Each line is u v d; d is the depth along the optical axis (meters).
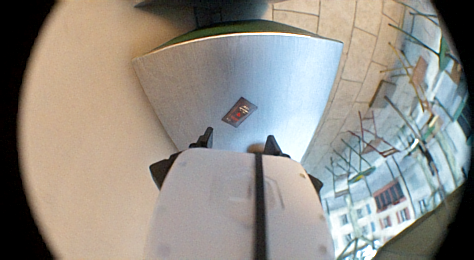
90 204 0.089
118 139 0.174
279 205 0.062
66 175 0.060
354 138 2.007
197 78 0.218
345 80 1.202
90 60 0.095
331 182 3.727
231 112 0.273
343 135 1.923
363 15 0.632
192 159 0.086
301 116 0.290
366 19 0.650
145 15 0.193
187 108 0.265
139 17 0.176
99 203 0.106
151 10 0.207
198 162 0.084
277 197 0.067
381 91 1.174
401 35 0.583
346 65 1.067
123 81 0.180
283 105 0.268
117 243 0.108
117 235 0.116
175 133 0.319
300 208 0.062
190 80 0.220
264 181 0.079
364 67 1.042
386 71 0.926
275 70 0.213
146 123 0.261
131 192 0.186
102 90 0.133
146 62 0.181
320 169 2.820
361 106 1.461
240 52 0.189
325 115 1.595
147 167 0.251
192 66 0.201
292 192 0.072
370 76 1.110
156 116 0.302
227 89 0.238
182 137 0.331
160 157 0.309
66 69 0.055
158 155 0.301
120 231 0.127
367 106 1.454
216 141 0.346
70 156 0.072
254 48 0.185
